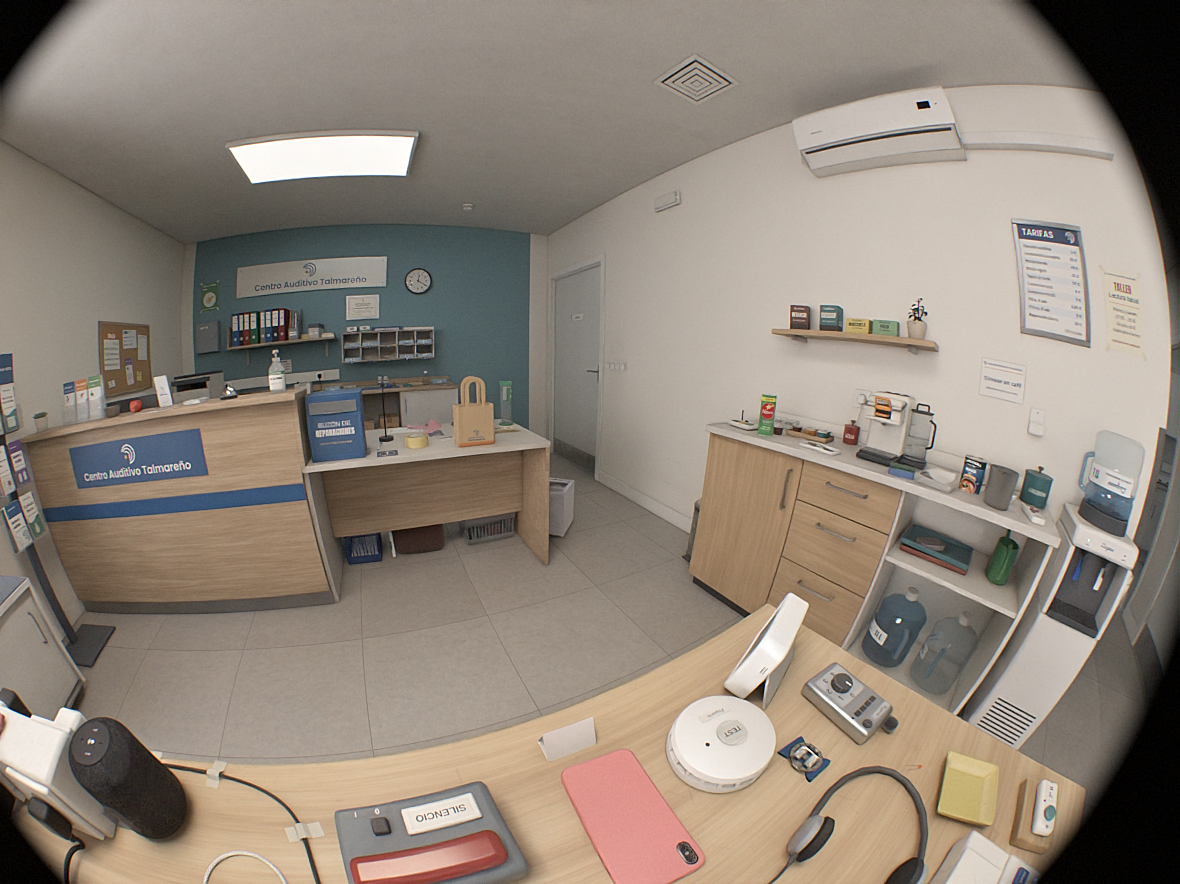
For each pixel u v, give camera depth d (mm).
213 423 1150
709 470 1647
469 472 2093
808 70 756
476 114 1478
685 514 2464
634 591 1814
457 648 1393
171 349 2259
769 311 1685
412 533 2100
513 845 155
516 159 2055
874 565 915
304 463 1376
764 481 1366
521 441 1871
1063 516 378
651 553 2188
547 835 189
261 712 856
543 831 193
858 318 1238
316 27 580
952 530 881
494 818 177
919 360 1004
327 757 773
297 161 1543
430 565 2020
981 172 465
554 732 274
